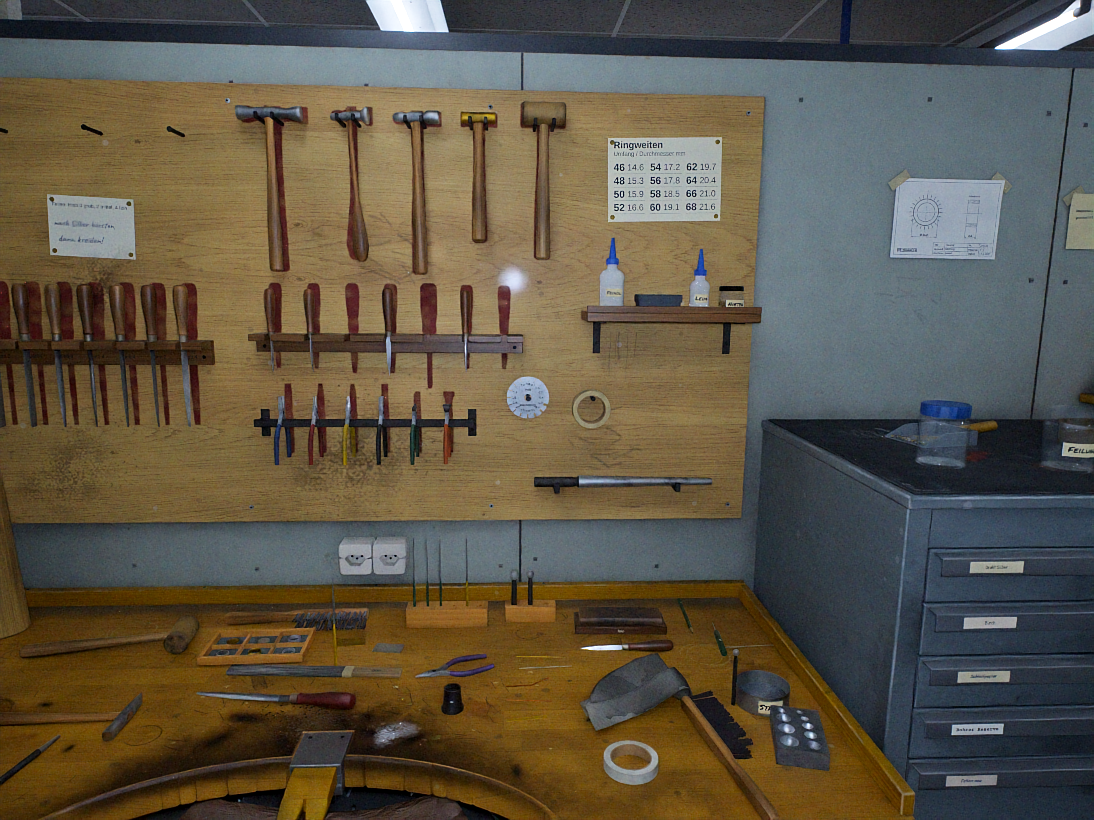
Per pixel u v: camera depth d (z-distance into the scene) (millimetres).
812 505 1222
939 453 1155
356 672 1180
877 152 1384
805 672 1159
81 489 1385
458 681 1169
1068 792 1016
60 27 1272
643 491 1445
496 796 932
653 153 1338
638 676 1107
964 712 983
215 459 1389
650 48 1330
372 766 976
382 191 1324
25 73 1282
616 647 1274
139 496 1393
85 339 1300
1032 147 1398
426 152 1317
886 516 983
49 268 1315
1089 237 1430
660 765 968
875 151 1383
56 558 1428
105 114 1278
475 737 1024
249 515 1411
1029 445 1223
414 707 1096
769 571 1422
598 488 1439
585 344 1391
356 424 1342
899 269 1423
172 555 1440
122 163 1293
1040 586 961
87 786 916
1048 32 2436
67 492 1384
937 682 952
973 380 1469
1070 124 1395
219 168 1303
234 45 1292
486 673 1194
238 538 1441
